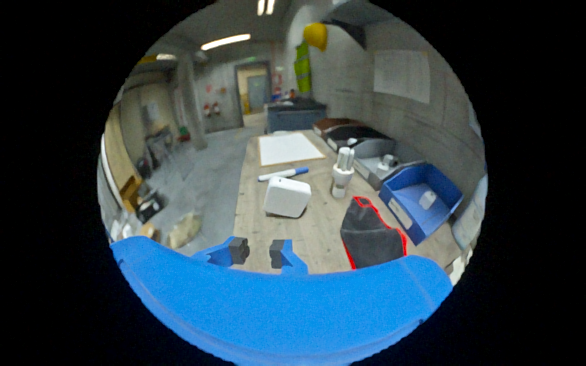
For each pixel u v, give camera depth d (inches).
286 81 92.48
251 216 10.49
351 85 24.44
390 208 9.95
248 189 13.25
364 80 19.96
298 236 8.97
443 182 9.33
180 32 23.68
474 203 3.27
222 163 84.29
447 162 8.86
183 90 73.39
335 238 8.63
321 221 9.91
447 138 8.16
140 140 70.91
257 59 116.60
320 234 9.00
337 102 32.47
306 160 17.38
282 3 29.89
